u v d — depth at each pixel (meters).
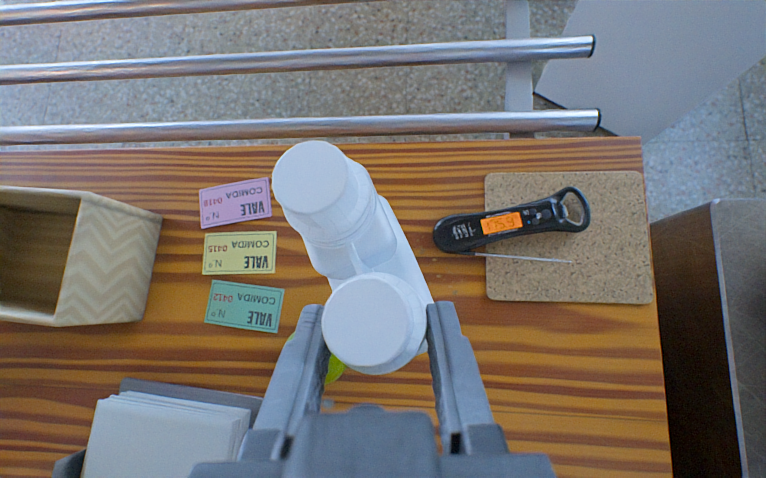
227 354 0.407
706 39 0.814
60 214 0.450
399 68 1.438
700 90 0.927
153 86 1.548
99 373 0.419
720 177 1.241
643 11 0.841
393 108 1.413
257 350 0.404
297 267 0.415
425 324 0.133
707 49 0.831
